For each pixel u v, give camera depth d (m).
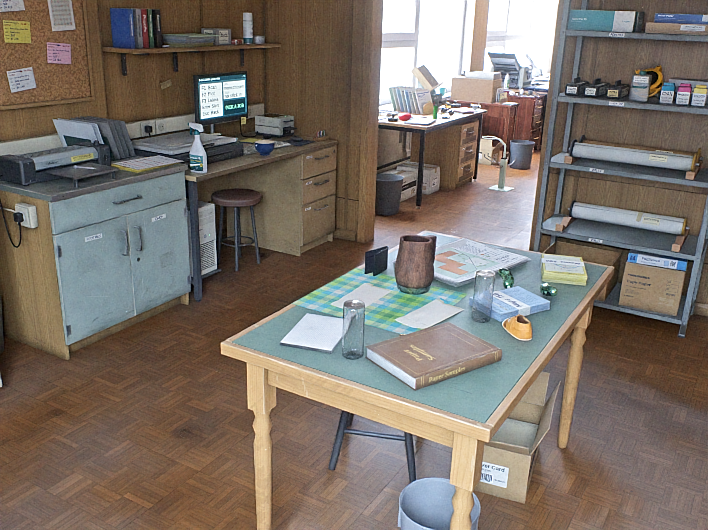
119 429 2.872
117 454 2.713
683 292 4.196
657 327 3.982
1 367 3.323
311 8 4.934
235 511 2.428
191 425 2.915
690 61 3.839
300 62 5.104
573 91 3.847
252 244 5.122
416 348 1.868
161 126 4.432
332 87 5.026
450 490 2.196
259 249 5.043
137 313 3.718
